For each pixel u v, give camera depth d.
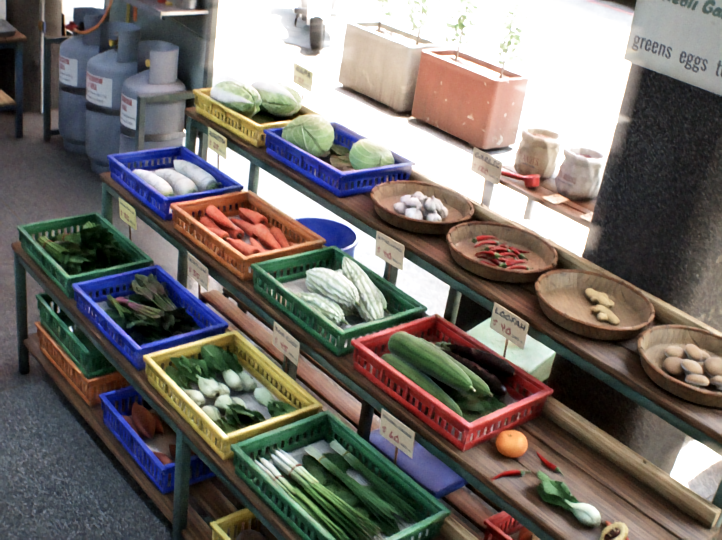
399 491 2.132
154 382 2.419
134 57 4.703
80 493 2.740
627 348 2.149
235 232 2.797
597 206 2.443
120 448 2.737
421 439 2.116
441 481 2.771
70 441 2.948
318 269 2.474
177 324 2.619
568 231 5.112
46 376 3.242
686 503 1.937
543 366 2.923
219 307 3.563
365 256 4.471
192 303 2.731
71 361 2.917
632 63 2.276
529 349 2.972
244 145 3.006
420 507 2.101
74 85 4.935
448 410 2.037
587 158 4.133
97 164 4.891
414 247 2.482
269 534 2.374
